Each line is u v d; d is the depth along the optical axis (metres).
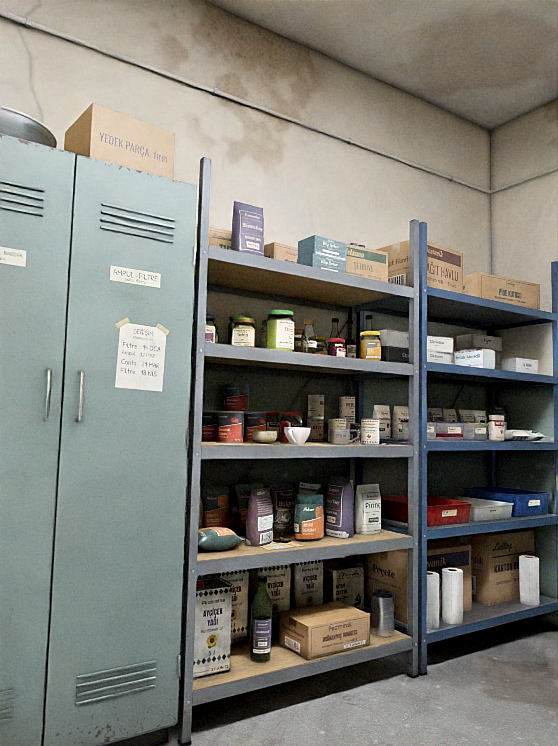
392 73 3.025
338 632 2.191
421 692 2.237
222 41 2.573
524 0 2.491
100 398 1.746
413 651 2.371
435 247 2.759
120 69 2.308
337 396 2.801
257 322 2.582
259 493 2.182
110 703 1.708
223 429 2.163
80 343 1.724
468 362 2.813
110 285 1.784
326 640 2.158
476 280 2.904
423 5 2.535
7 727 1.559
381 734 1.923
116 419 1.769
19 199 1.657
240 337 2.146
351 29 2.698
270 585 2.328
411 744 1.866
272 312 2.248
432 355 2.663
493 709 2.114
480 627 2.600
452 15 2.591
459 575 2.567
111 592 1.729
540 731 1.966
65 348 1.703
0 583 1.571
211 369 2.433
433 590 2.484
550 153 3.226
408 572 2.418
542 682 2.352
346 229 2.897
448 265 2.814
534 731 1.965
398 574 2.593
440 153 3.315
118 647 1.730
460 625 2.538
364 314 2.927
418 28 2.681
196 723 1.965
